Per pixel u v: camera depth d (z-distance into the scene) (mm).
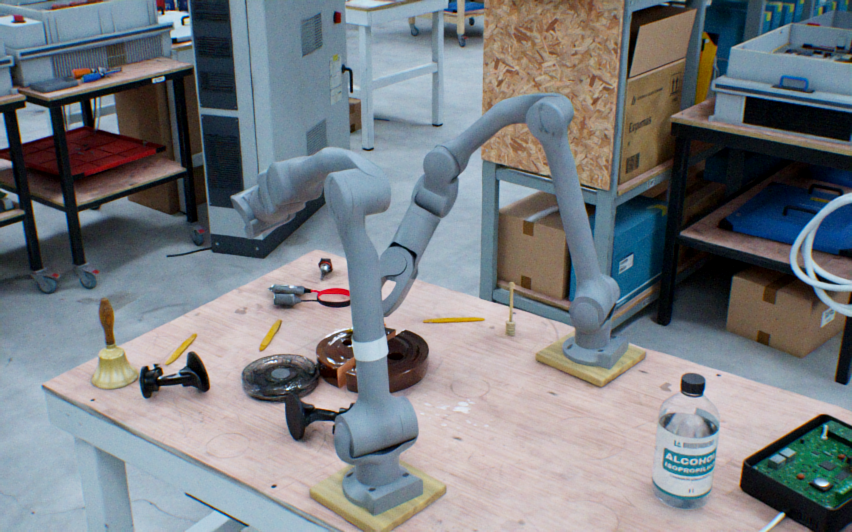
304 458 1613
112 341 1811
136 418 1723
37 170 4349
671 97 3551
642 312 3893
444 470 1582
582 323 1801
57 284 4152
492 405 1753
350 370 1790
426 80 7258
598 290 1810
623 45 3164
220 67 4074
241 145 4189
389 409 1450
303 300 2101
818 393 3352
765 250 3523
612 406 1749
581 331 1816
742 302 3670
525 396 1779
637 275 3708
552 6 3269
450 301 2125
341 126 4854
